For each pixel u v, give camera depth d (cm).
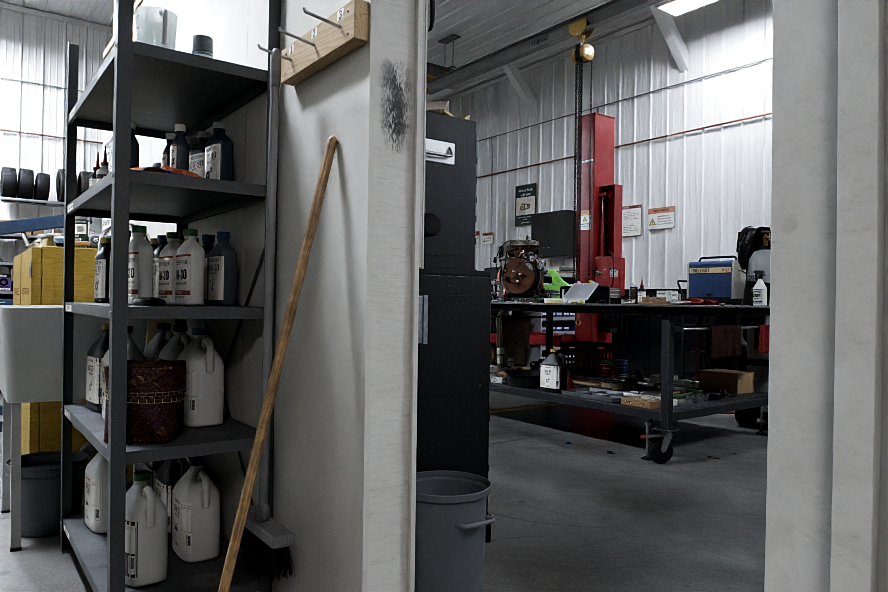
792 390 56.6
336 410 155.7
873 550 50.4
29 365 232.4
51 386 237.0
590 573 220.1
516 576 217.0
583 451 401.4
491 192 1012.9
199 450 173.3
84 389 243.5
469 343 202.0
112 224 161.4
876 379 50.4
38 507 242.4
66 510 233.1
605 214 641.6
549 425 484.7
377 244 148.3
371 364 147.6
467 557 166.8
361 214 147.4
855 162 51.5
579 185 641.7
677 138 755.9
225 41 222.8
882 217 50.8
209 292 201.5
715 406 399.2
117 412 161.0
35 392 234.1
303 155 172.0
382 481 149.6
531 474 346.2
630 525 268.4
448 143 201.5
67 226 232.7
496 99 1008.3
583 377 523.2
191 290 189.4
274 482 184.6
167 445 170.5
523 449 404.7
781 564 57.1
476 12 778.1
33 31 779.3
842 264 52.2
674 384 493.8
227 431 189.7
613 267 628.7
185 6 262.5
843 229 52.2
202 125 236.8
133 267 183.4
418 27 152.9
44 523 243.7
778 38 57.9
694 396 406.5
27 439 292.1
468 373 201.9
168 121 236.8
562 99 899.4
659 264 773.2
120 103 160.7
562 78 899.7
